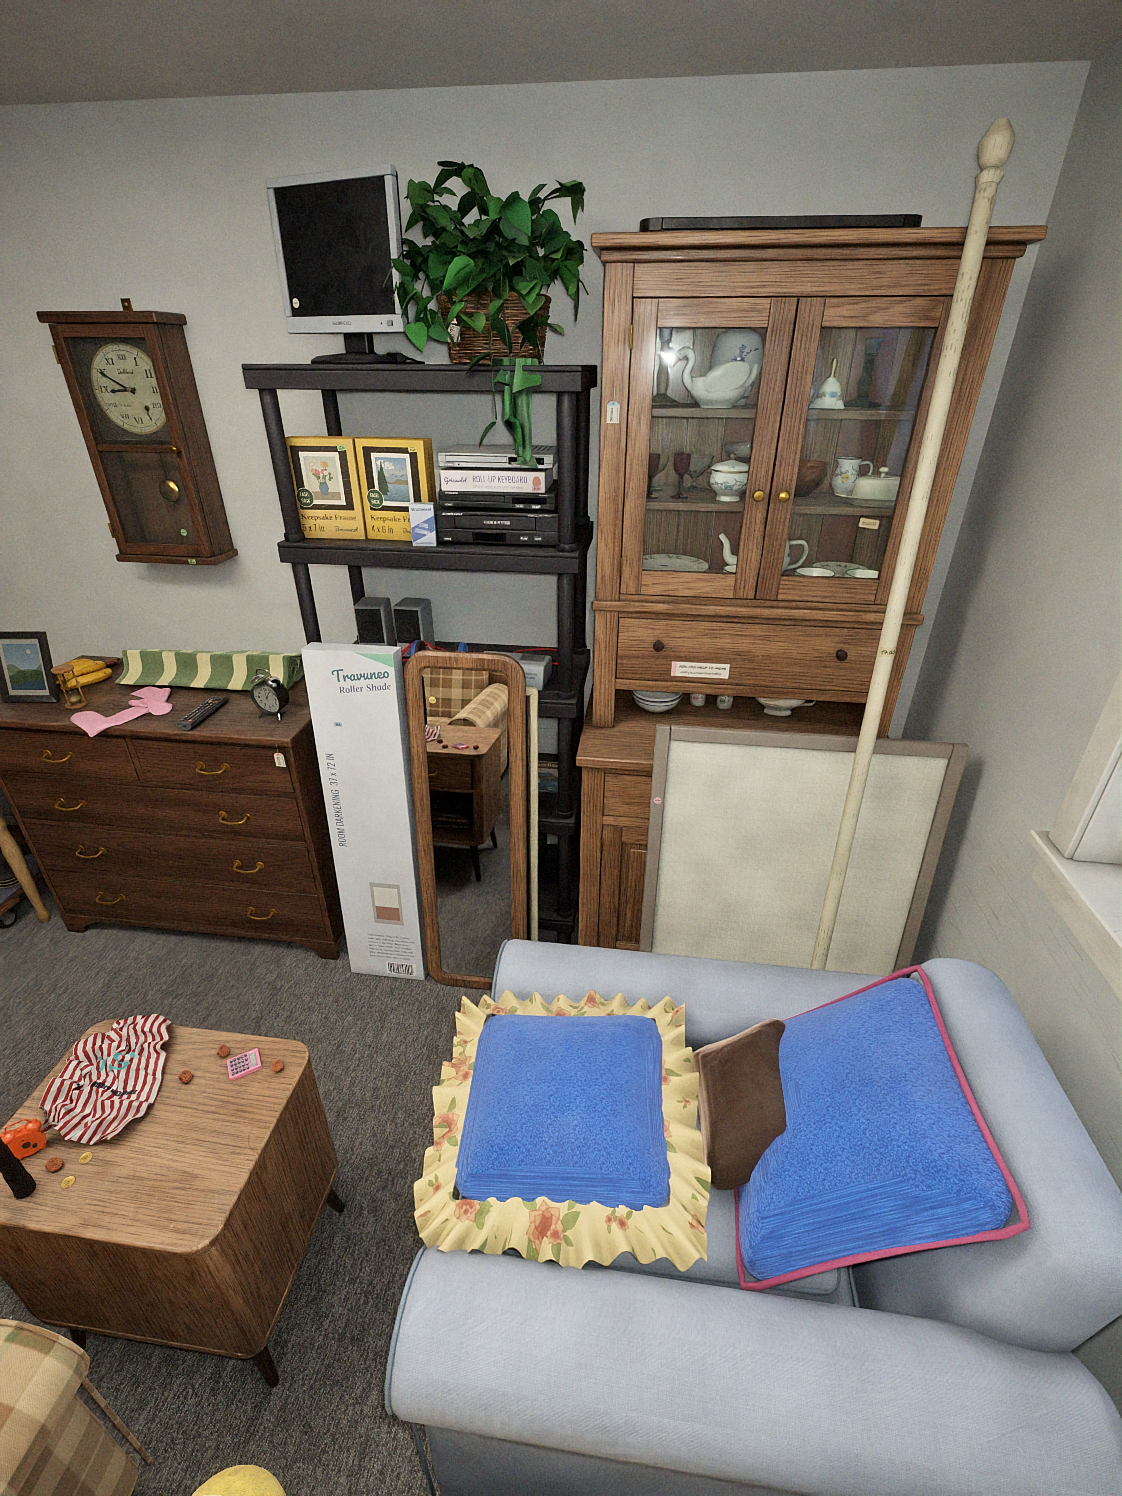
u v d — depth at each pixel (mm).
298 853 2085
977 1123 931
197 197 1706
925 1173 885
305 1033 2044
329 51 1369
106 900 2304
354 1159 1722
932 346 1403
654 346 1459
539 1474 1005
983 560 1704
